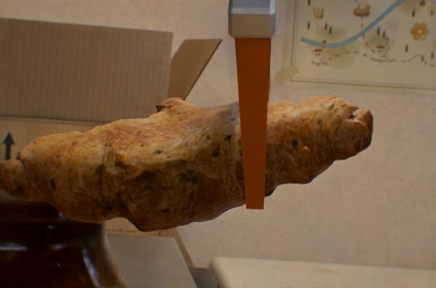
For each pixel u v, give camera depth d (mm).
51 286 566
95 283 585
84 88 1377
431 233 2002
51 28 1353
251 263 1841
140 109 1394
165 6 1919
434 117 1986
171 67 1640
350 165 1976
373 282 1763
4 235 564
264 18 414
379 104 1973
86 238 589
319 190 1974
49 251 572
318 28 1948
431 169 1993
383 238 1994
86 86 1377
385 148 1981
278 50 1946
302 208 1973
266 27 416
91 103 1383
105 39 1367
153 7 1917
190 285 1051
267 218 1968
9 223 558
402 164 1986
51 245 573
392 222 1993
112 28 1365
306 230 1977
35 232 569
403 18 1963
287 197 1969
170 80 1581
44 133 1377
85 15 1906
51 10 1899
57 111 1378
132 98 1389
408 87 1974
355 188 1981
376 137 1977
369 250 1993
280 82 1948
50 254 572
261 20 414
